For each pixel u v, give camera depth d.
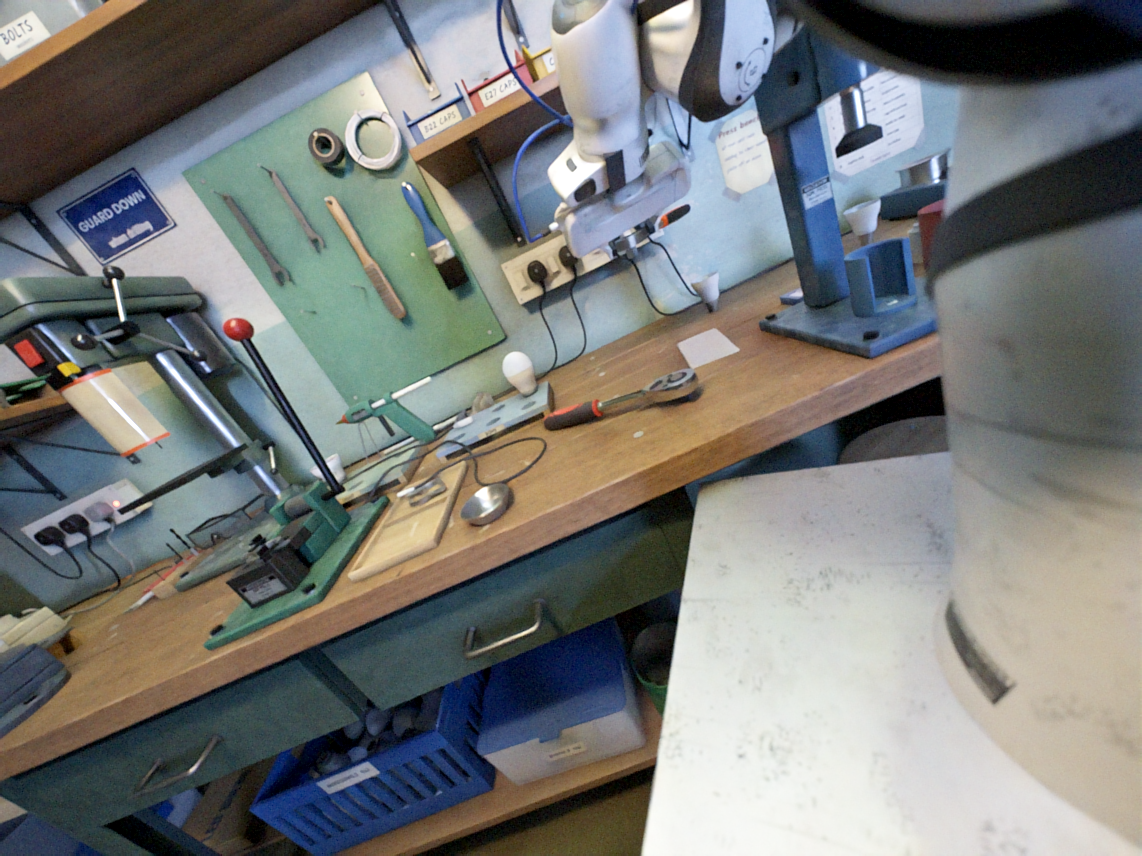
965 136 0.143
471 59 0.780
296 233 0.849
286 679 0.506
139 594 0.899
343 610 0.441
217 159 0.794
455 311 0.929
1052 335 0.107
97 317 0.659
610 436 0.510
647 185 0.542
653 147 0.542
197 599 0.644
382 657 0.505
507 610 0.494
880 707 0.214
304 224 0.830
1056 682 0.153
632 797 0.843
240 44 0.688
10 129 0.639
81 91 0.635
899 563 0.276
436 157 0.666
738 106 0.398
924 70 0.105
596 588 0.493
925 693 0.211
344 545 0.538
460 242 0.890
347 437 1.027
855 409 0.404
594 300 0.956
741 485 0.415
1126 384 0.100
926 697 0.210
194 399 0.779
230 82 0.753
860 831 0.180
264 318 0.913
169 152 0.794
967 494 0.162
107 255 0.845
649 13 0.370
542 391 0.737
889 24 0.107
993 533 0.154
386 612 0.447
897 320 0.418
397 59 0.771
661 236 0.918
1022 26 0.106
